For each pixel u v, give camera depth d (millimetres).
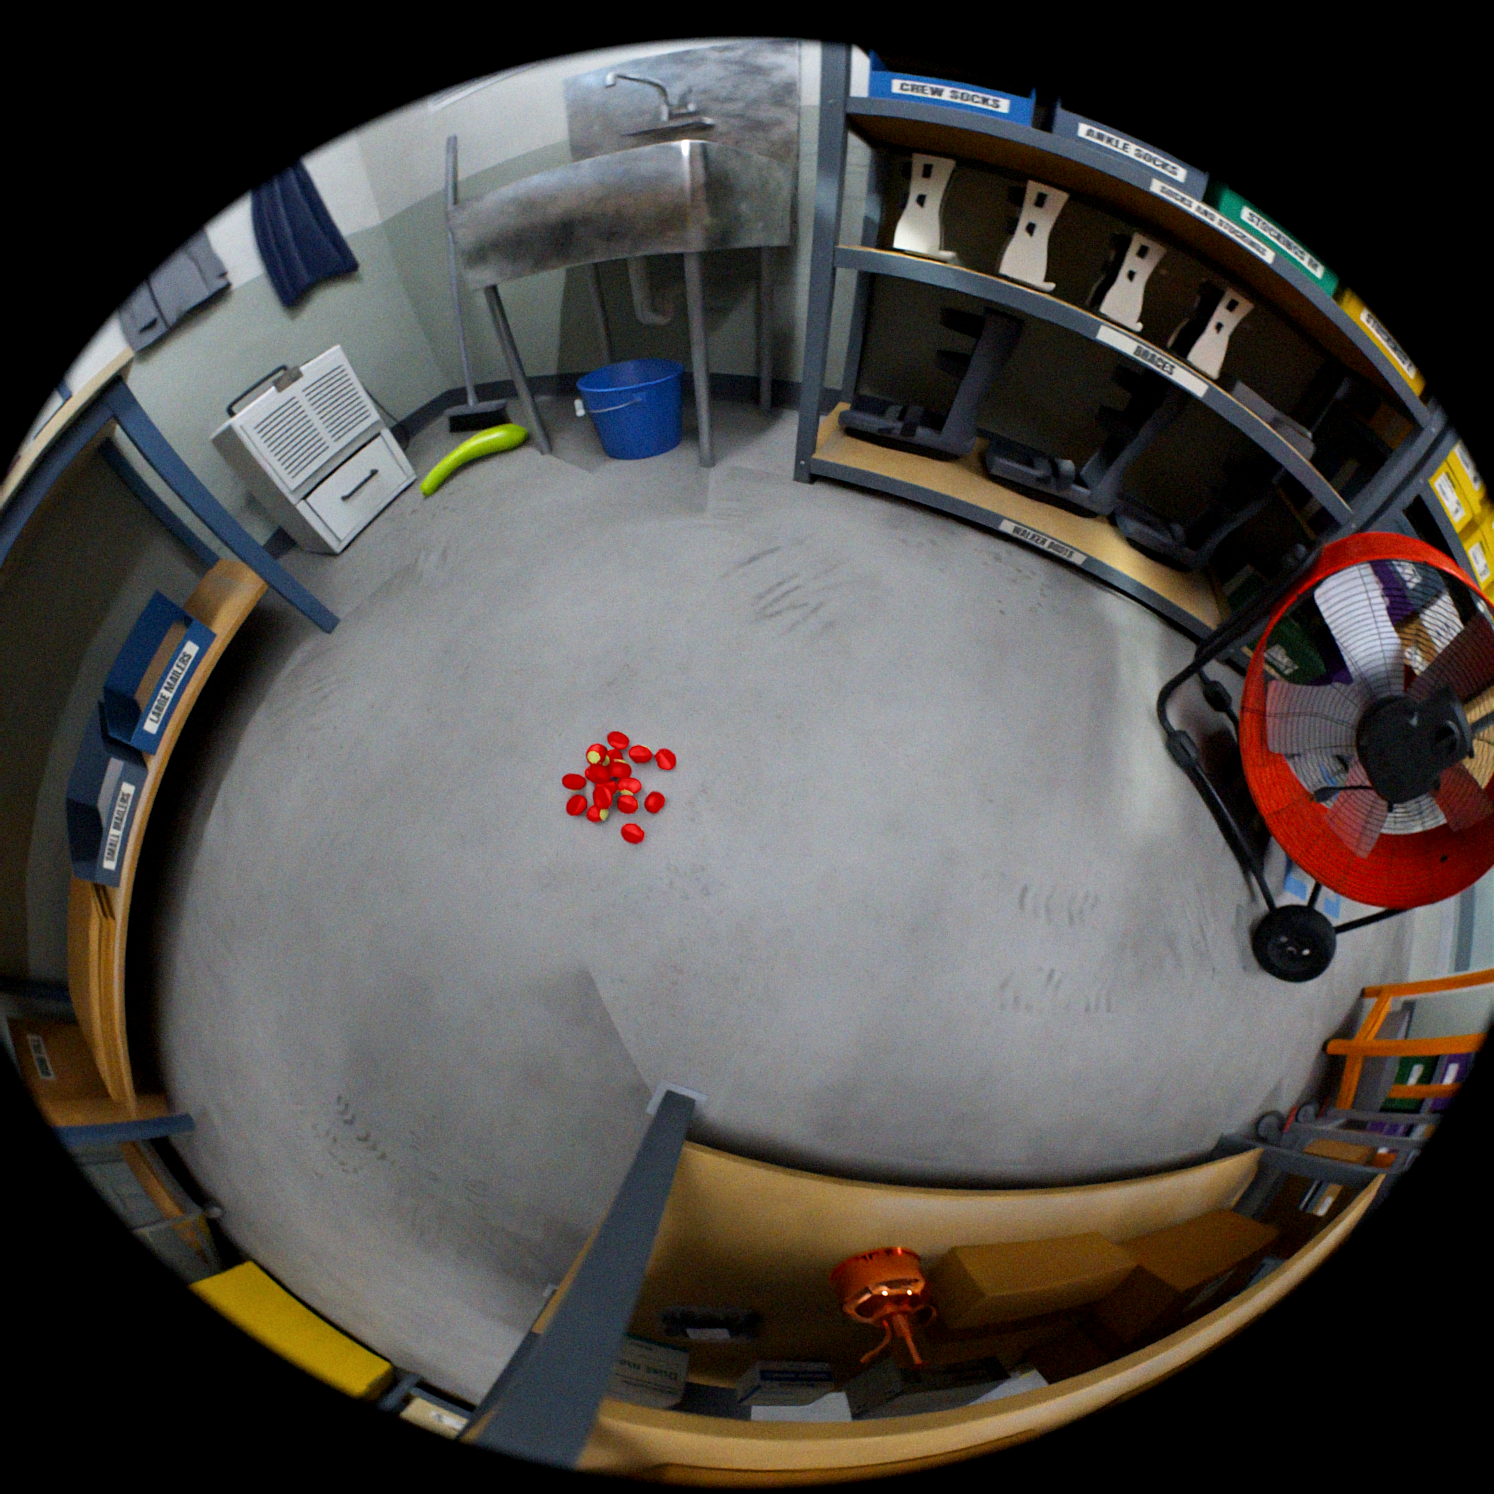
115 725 317
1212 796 565
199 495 283
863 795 616
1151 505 774
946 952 538
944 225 319
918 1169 416
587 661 696
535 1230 361
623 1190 234
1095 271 266
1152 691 681
